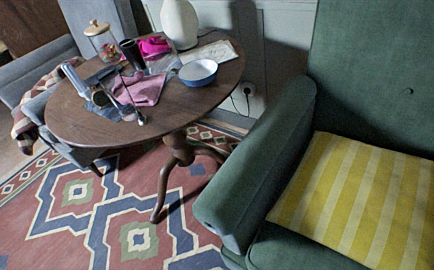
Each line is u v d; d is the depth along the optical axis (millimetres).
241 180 645
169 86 870
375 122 853
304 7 949
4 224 1488
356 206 611
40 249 1327
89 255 1254
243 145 722
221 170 682
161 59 1026
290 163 909
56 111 888
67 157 1413
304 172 723
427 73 697
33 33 1831
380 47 725
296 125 819
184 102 787
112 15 1375
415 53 686
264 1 1026
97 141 727
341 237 592
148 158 1660
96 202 1480
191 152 1298
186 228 1263
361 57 767
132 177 1568
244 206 637
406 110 779
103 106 839
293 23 1022
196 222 1276
